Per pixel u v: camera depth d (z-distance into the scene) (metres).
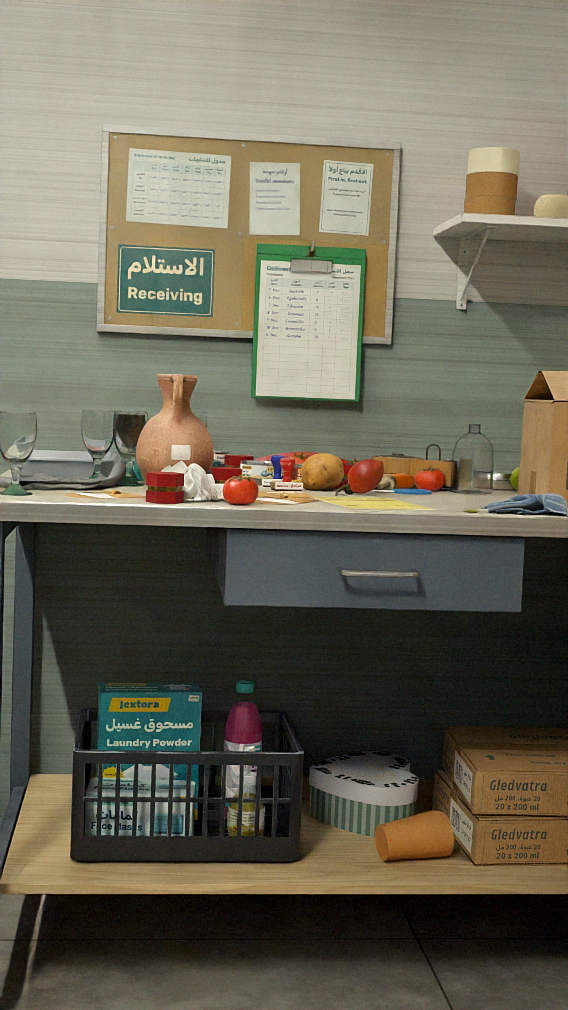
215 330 2.774
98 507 2.052
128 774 2.469
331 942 2.533
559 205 2.631
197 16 2.732
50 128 2.722
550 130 2.829
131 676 2.844
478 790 2.350
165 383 2.288
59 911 2.627
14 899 2.678
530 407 2.497
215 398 2.808
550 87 2.821
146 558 2.824
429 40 2.785
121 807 2.331
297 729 2.893
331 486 2.494
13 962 2.390
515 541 2.140
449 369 2.854
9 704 2.823
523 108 2.819
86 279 2.758
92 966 2.387
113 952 2.449
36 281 2.747
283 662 2.876
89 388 2.779
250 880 2.245
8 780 2.838
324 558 2.110
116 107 2.732
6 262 2.738
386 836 2.341
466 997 2.325
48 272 2.749
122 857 2.293
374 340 2.811
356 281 2.782
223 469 2.268
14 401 2.765
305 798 2.706
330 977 2.382
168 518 2.065
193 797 2.302
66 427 2.781
